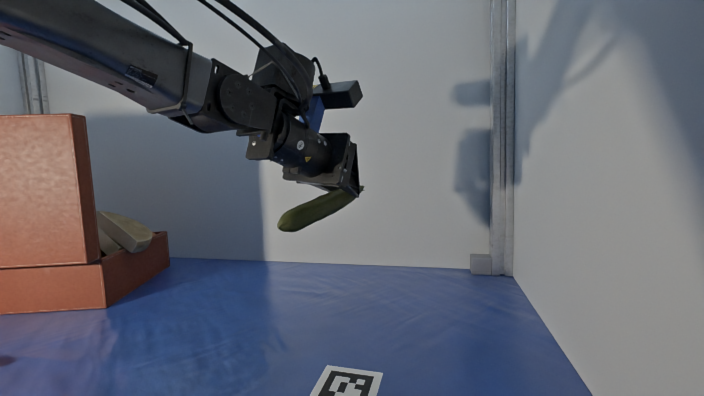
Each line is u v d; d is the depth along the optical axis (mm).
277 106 397
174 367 424
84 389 388
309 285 688
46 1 212
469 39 704
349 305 586
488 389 363
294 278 733
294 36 792
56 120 544
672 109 227
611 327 309
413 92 741
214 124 334
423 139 746
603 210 321
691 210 211
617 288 298
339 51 771
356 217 801
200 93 301
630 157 276
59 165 551
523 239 610
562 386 364
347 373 399
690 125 211
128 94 289
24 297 600
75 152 552
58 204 557
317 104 461
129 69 255
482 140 718
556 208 444
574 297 390
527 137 575
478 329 489
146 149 923
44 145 547
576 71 377
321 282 702
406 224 774
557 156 438
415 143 751
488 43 696
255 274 769
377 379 386
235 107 327
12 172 547
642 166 260
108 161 957
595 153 335
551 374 384
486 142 716
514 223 676
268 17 802
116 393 379
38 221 557
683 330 219
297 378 394
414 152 754
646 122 254
